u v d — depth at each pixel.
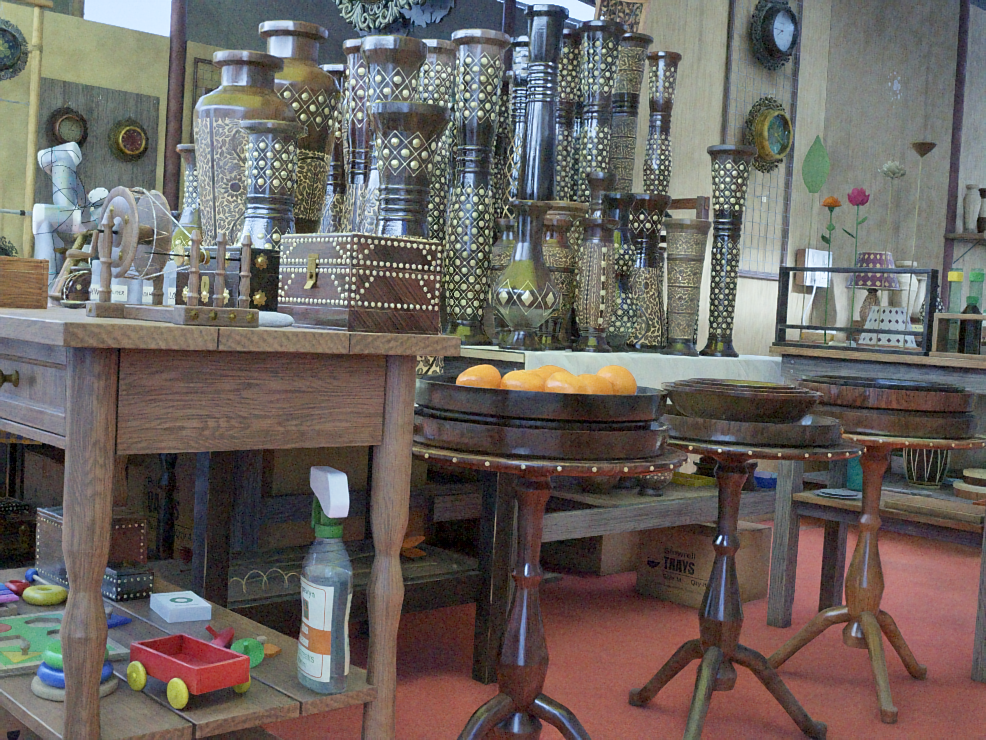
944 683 2.663
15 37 5.422
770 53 4.514
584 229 2.782
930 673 2.738
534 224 2.649
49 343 1.119
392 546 1.424
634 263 2.933
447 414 1.733
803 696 2.517
